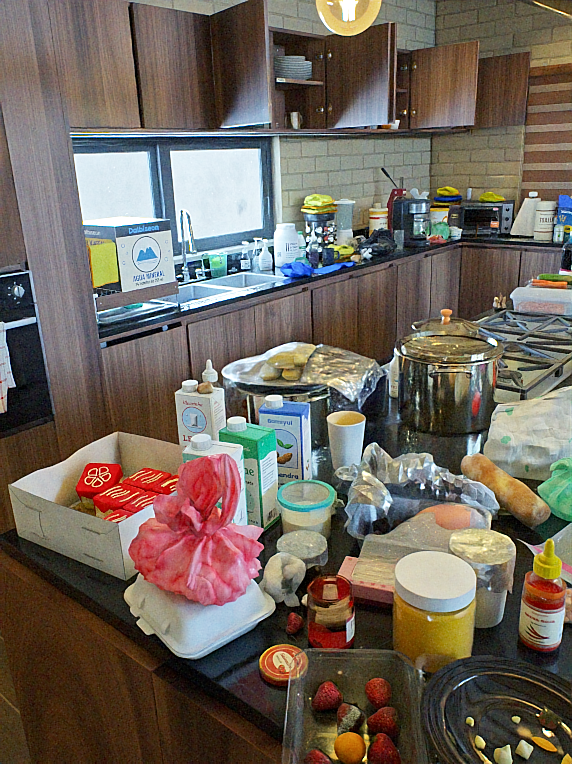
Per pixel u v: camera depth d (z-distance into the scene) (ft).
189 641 2.958
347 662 3.007
